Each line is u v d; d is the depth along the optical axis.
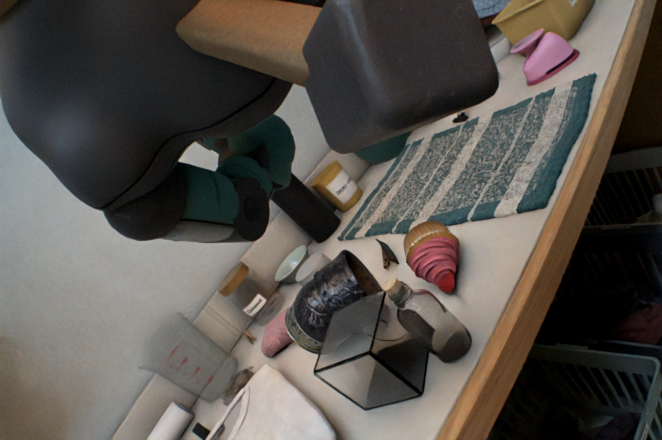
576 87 0.557
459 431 0.330
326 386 0.506
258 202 0.145
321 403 0.489
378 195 0.823
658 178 1.222
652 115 1.094
